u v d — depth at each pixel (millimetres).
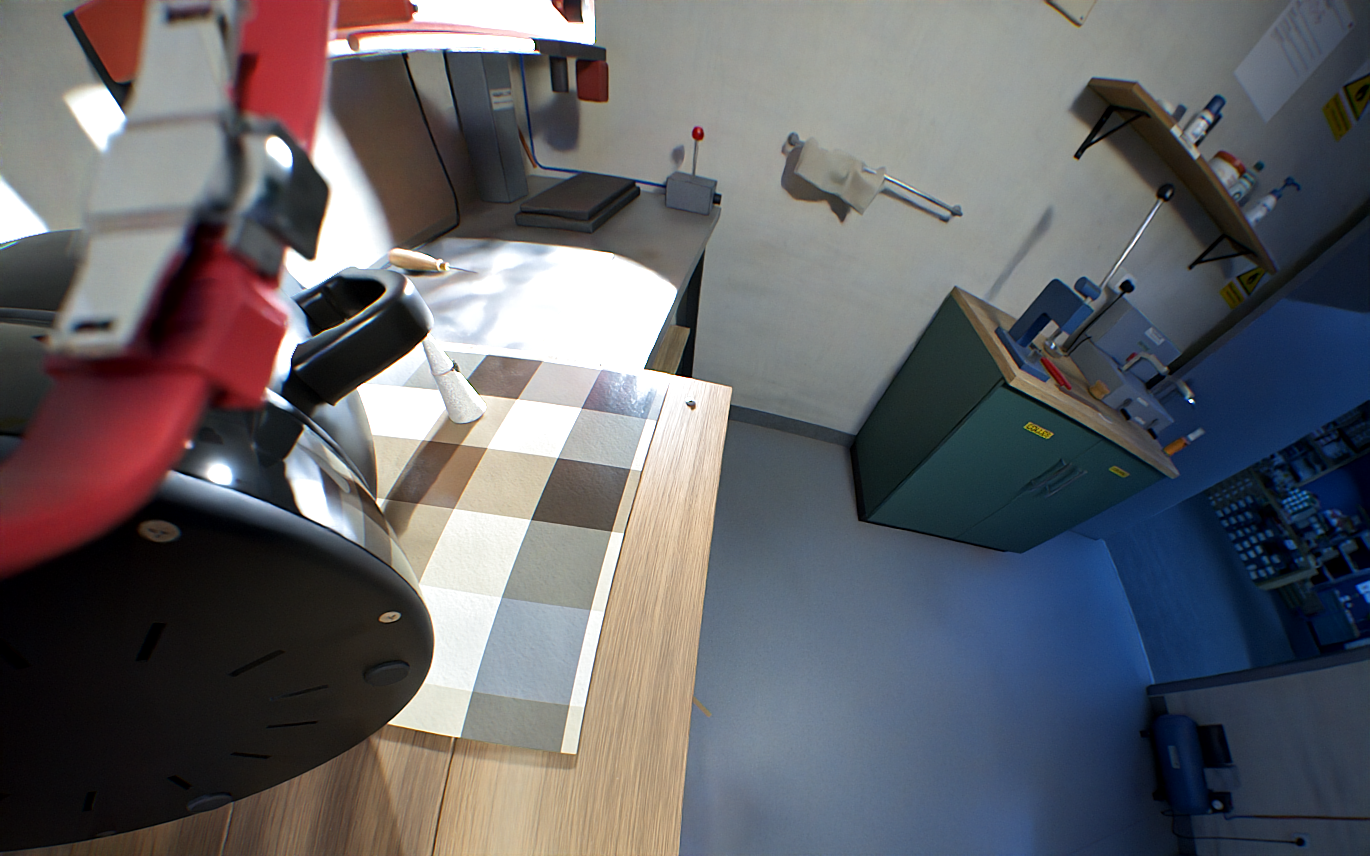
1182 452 1229
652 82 514
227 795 79
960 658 1324
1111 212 634
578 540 221
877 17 389
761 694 1067
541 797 156
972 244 813
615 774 172
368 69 211
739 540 1289
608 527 231
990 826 1046
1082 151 528
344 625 85
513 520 214
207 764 67
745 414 1524
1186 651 1920
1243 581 3184
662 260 541
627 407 282
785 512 1403
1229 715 1155
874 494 1358
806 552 1345
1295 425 904
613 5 369
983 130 553
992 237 783
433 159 392
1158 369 755
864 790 1011
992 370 779
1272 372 761
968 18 360
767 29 426
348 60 182
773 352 1234
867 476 1439
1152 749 1417
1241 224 442
